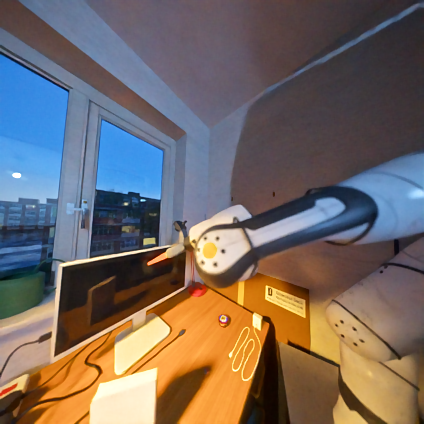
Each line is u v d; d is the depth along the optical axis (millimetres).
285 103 726
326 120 593
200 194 1077
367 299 256
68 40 470
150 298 564
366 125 504
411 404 231
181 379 389
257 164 825
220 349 483
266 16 527
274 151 753
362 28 528
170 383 379
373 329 227
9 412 293
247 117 902
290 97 709
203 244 171
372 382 257
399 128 449
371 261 475
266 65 692
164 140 968
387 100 472
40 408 322
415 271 219
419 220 130
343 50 566
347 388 291
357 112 524
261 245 142
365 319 238
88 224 629
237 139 952
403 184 136
